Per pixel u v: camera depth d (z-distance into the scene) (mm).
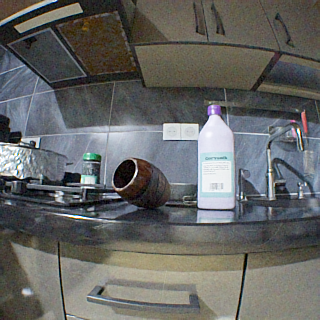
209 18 583
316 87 728
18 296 231
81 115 926
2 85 1054
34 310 225
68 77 879
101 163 875
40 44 597
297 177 776
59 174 628
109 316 217
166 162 847
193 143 849
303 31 545
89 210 266
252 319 197
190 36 574
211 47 591
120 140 883
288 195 769
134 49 622
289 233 182
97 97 934
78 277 230
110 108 915
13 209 219
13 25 451
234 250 187
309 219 182
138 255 229
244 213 269
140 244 197
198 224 196
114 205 381
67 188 374
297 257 206
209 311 207
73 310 222
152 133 874
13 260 242
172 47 609
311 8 566
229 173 339
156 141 866
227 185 336
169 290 218
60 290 229
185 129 853
